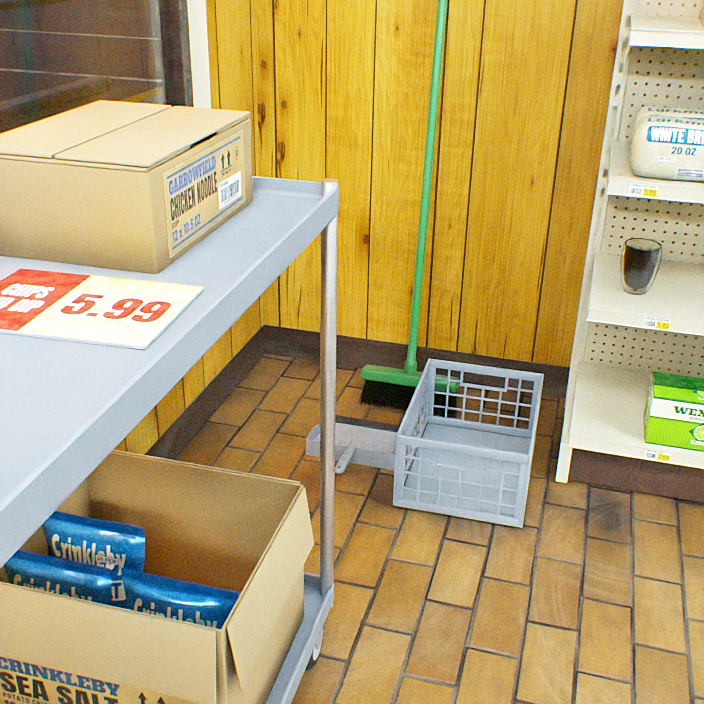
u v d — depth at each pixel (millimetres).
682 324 1882
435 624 1693
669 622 1711
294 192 1249
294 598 1411
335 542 1910
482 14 2139
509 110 2219
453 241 2410
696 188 1752
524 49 2147
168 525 1480
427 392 2304
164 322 841
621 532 1962
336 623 1690
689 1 1963
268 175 2477
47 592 1142
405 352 2595
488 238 2379
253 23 2295
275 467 2166
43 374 749
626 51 1990
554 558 1877
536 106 2197
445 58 2208
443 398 2404
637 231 2212
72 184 941
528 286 2406
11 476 612
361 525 1965
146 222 938
